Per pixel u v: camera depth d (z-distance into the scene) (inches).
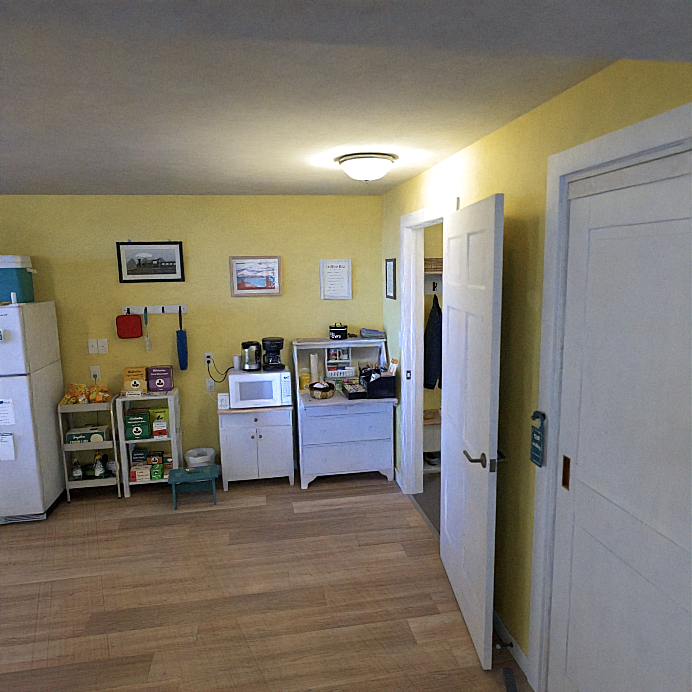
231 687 87.82
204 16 28.98
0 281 144.26
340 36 31.84
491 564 86.82
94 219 160.02
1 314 135.07
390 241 165.21
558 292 74.69
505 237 89.79
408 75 63.93
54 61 57.52
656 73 55.13
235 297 170.73
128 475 162.04
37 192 151.86
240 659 94.06
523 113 81.24
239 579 118.24
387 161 110.23
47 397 150.97
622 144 59.68
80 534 139.89
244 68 60.64
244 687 87.76
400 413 162.88
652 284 57.76
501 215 77.86
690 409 53.43
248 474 164.61
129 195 160.65
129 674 91.10
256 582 116.98
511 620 94.24
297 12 28.73
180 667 92.45
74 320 163.48
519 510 89.35
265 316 173.31
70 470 166.25
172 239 164.71
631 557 63.36
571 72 64.02
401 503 154.27
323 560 125.22
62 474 159.50
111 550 131.58
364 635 99.54
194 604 109.73
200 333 170.60
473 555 95.16
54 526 144.56
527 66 61.77
